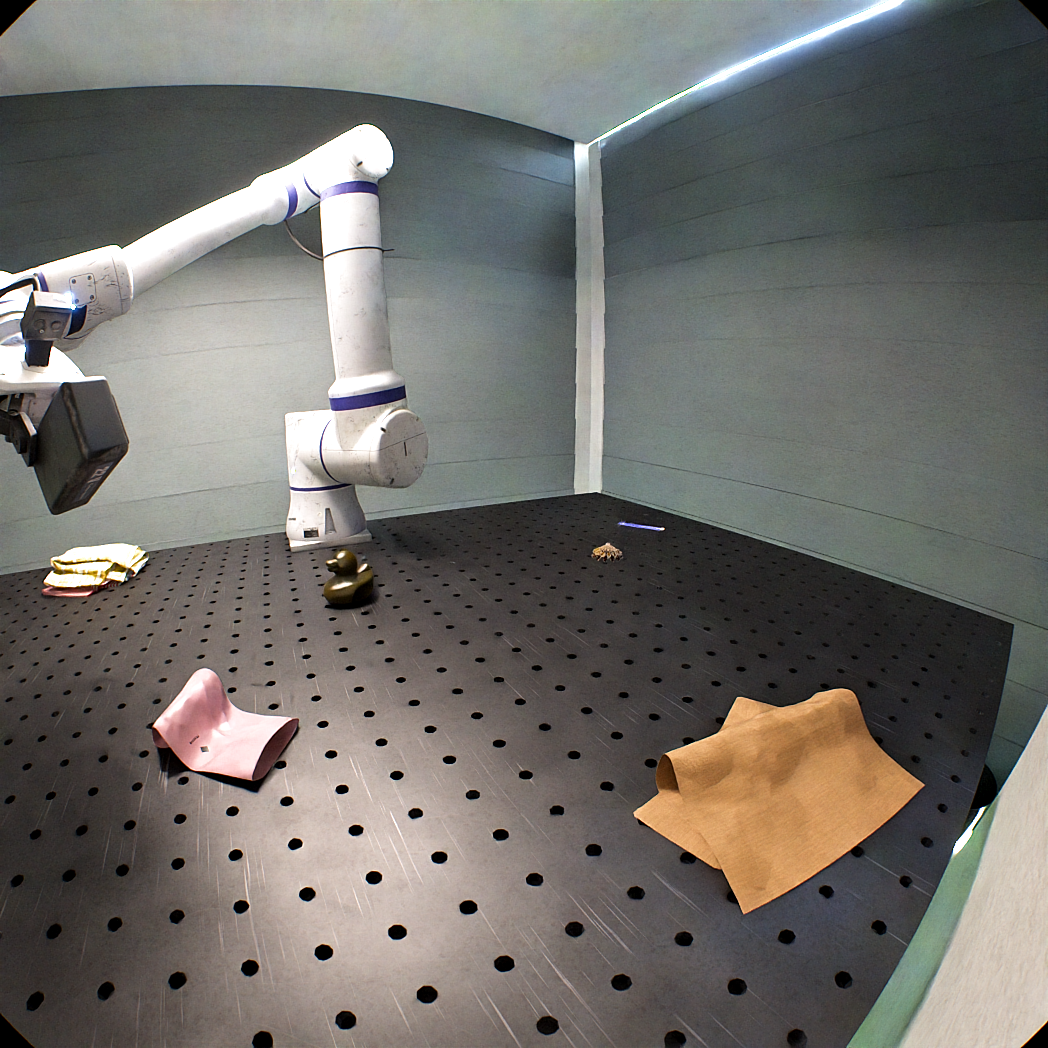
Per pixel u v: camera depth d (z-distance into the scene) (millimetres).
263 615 646
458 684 508
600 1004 165
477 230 1790
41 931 122
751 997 153
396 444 865
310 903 221
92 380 233
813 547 1382
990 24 394
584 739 416
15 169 704
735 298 1473
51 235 886
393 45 1053
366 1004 157
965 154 620
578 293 2119
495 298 1929
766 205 1243
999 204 599
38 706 327
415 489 1957
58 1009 88
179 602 661
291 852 261
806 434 1349
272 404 1566
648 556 941
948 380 885
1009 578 785
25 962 101
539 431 2201
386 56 1113
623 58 1162
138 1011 109
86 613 571
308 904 219
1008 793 236
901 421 1041
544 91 1434
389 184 1539
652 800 332
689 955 190
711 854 268
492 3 879
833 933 179
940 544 974
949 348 857
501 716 453
